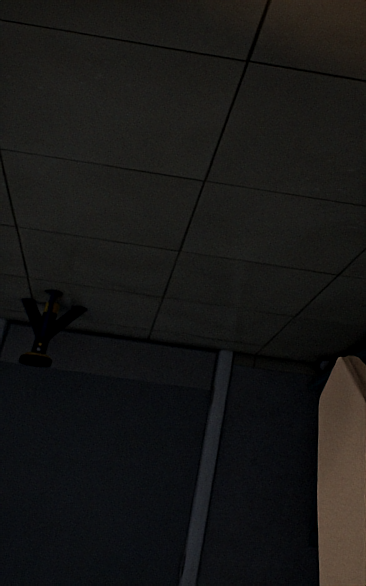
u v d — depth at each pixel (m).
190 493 2.738
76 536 2.614
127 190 1.696
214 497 2.740
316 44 1.127
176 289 2.344
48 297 2.601
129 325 2.831
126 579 2.566
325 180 1.537
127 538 2.632
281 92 1.257
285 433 2.896
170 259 2.091
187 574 2.587
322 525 0.104
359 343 2.686
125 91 1.310
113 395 2.883
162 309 2.573
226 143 1.441
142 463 2.769
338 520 0.099
